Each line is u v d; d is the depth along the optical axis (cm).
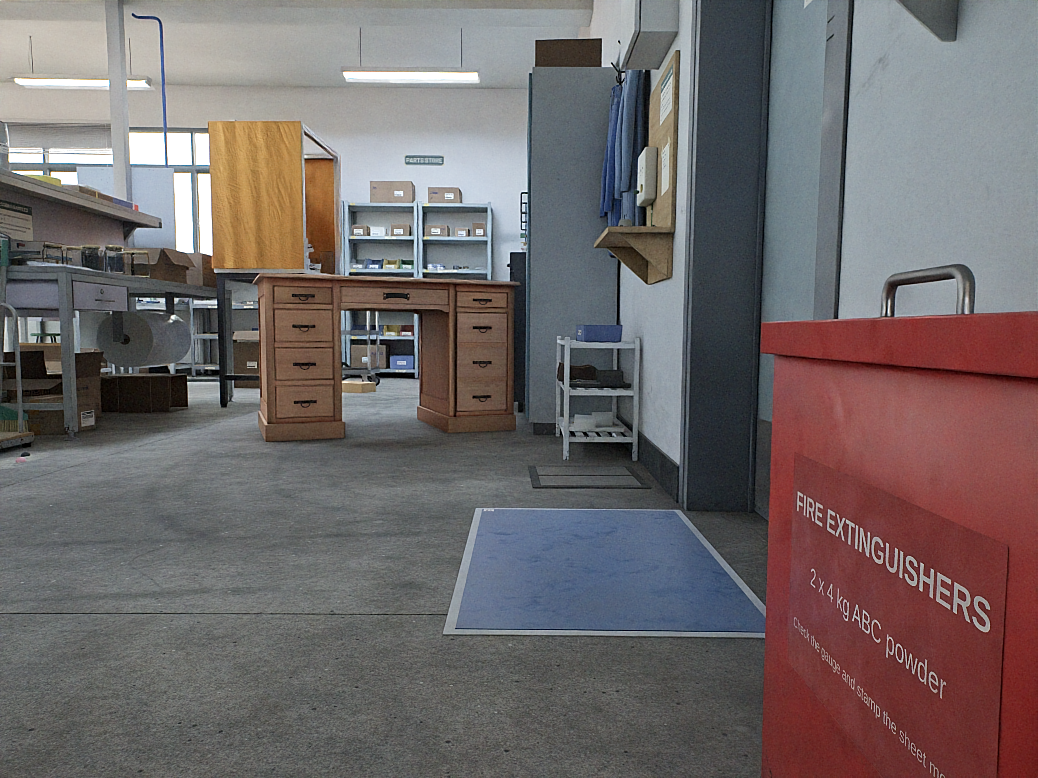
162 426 393.4
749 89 204.6
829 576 60.8
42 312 492.7
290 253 476.8
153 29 666.3
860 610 55.3
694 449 212.9
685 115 221.7
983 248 78.2
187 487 242.4
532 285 365.0
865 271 104.6
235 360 653.3
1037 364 35.0
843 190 111.8
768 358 201.8
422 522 199.7
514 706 102.3
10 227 406.4
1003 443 39.2
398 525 196.5
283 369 343.2
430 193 785.9
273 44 696.4
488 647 121.2
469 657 117.5
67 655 118.0
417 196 824.7
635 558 168.1
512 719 98.9
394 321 836.2
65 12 539.7
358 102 816.7
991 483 40.2
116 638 124.4
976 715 41.4
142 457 298.5
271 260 479.0
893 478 50.6
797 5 183.6
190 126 819.9
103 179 534.6
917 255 91.0
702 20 203.2
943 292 85.4
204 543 179.3
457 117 817.4
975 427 41.6
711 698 105.1
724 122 205.4
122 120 523.8
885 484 51.7
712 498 214.1
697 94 205.0
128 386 451.5
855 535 56.2
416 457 302.0
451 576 156.0
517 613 134.8
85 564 163.2
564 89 357.2
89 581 152.3
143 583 151.1
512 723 97.9
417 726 97.1
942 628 44.7
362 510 212.6
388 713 100.3
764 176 205.1
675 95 231.1
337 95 816.3
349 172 823.0
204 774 86.7
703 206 207.3
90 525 195.4
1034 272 70.5
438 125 818.2
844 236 111.5
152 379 452.1
